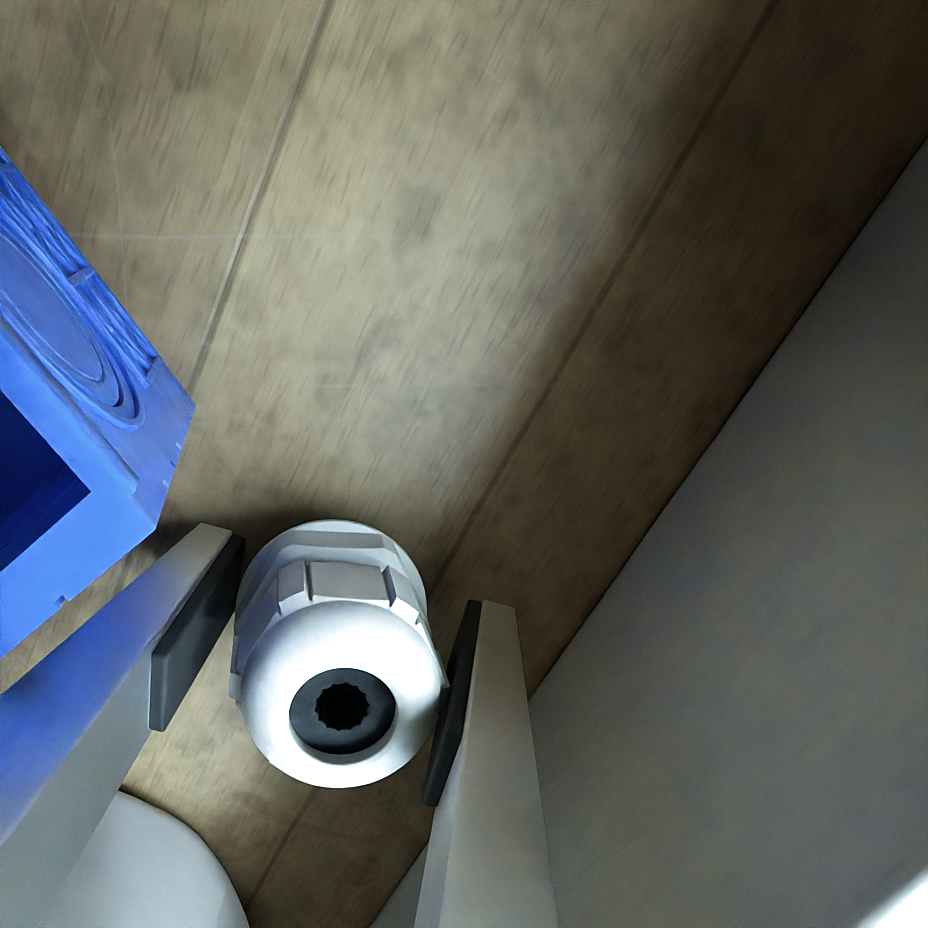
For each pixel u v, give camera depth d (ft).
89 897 0.410
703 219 0.338
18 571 0.251
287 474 0.389
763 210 0.337
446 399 0.373
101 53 0.299
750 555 0.333
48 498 0.308
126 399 0.286
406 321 0.354
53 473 0.370
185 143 0.316
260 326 0.352
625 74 0.310
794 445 0.331
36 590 0.255
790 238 0.343
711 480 0.373
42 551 0.248
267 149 0.318
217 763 0.481
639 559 0.405
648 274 0.348
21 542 0.268
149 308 0.347
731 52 0.308
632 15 0.301
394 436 0.381
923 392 0.281
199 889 0.474
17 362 0.218
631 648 0.386
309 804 0.502
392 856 0.530
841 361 0.322
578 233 0.339
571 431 0.384
